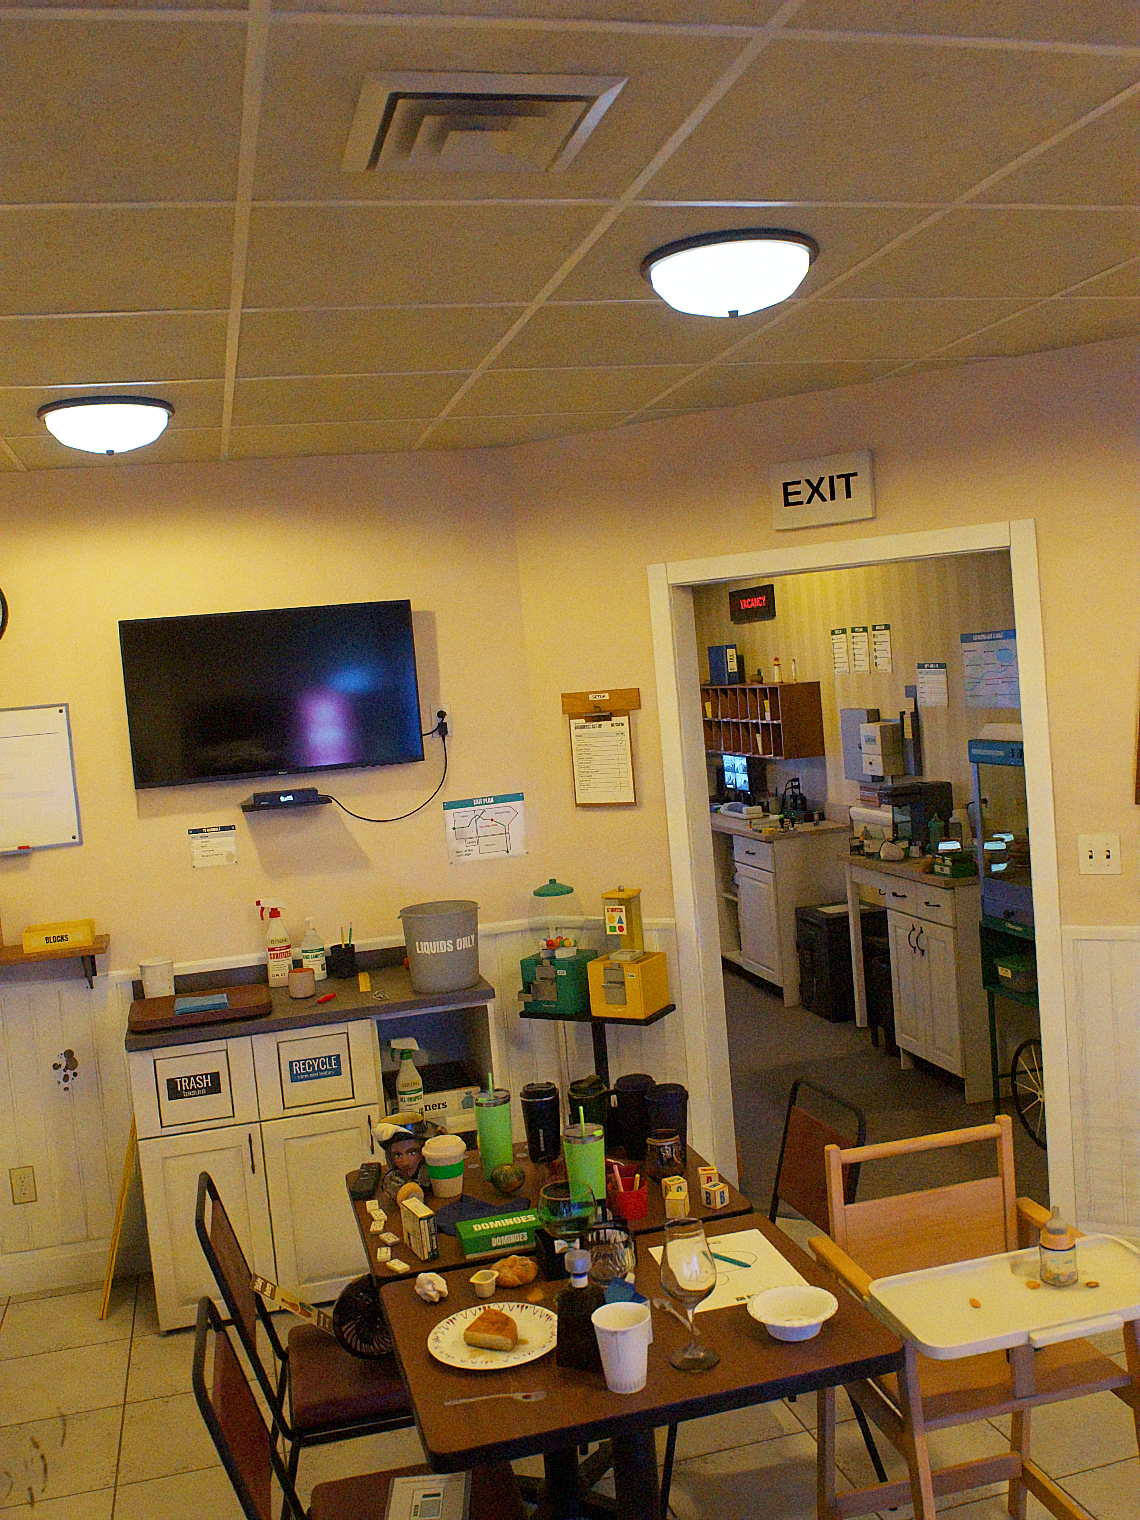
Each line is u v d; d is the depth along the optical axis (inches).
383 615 177.03
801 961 277.71
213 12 58.82
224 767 172.74
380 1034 181.93
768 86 72.26
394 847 181.93
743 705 312.60
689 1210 107.96
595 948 184.08
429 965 163.53
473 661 183.67
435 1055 183.89
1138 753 146.72
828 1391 103.59
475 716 184.01
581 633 180.85
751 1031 265.09
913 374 155.92
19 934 170.54
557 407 158.51
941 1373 95.55
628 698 177.69
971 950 212.13
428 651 182.11
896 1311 88.26
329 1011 159.09
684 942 176.80
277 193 81.95
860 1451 123.08
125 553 172.07
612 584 177.87
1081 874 151.75
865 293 117.69
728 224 95.57
